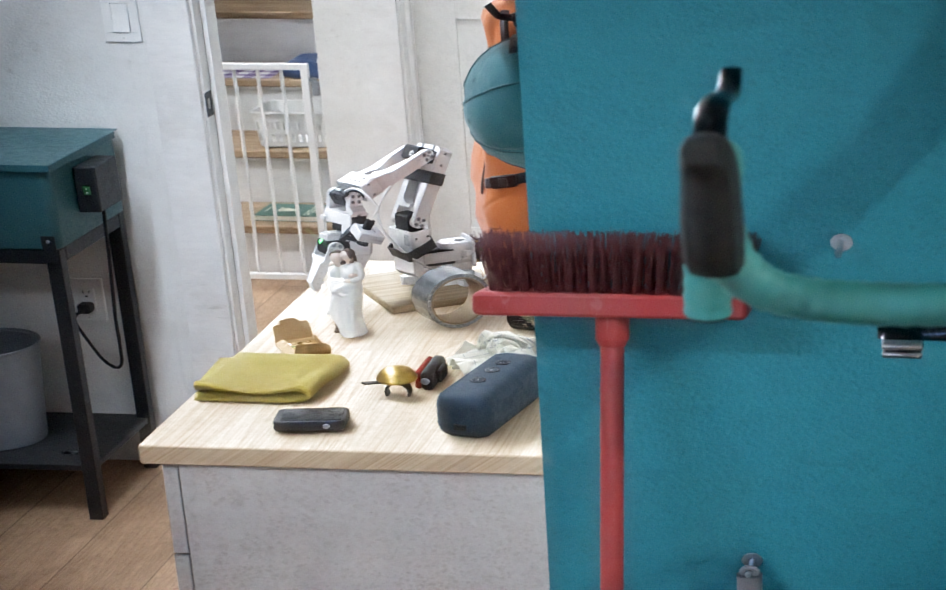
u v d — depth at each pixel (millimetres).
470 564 2415
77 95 4130
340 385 2583
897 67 1981
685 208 1063
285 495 2409
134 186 4200
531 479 2353
